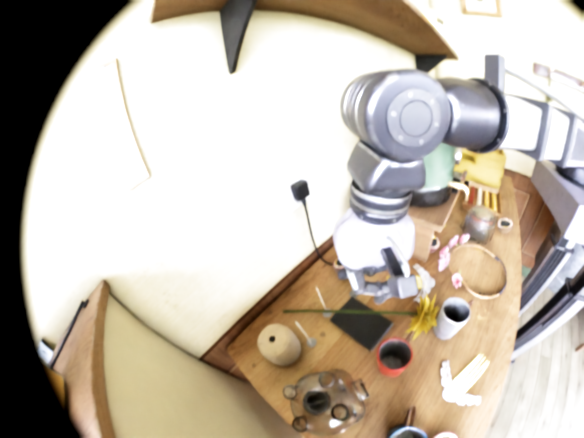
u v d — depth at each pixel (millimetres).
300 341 373
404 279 151
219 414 191
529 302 715
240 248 346
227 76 189
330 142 437
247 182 311
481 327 337
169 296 237
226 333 365
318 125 386
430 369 299
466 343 320
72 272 73
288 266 475
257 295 418
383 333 360
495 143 133
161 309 225
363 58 384
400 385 286
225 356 373
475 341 318
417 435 188
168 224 214
